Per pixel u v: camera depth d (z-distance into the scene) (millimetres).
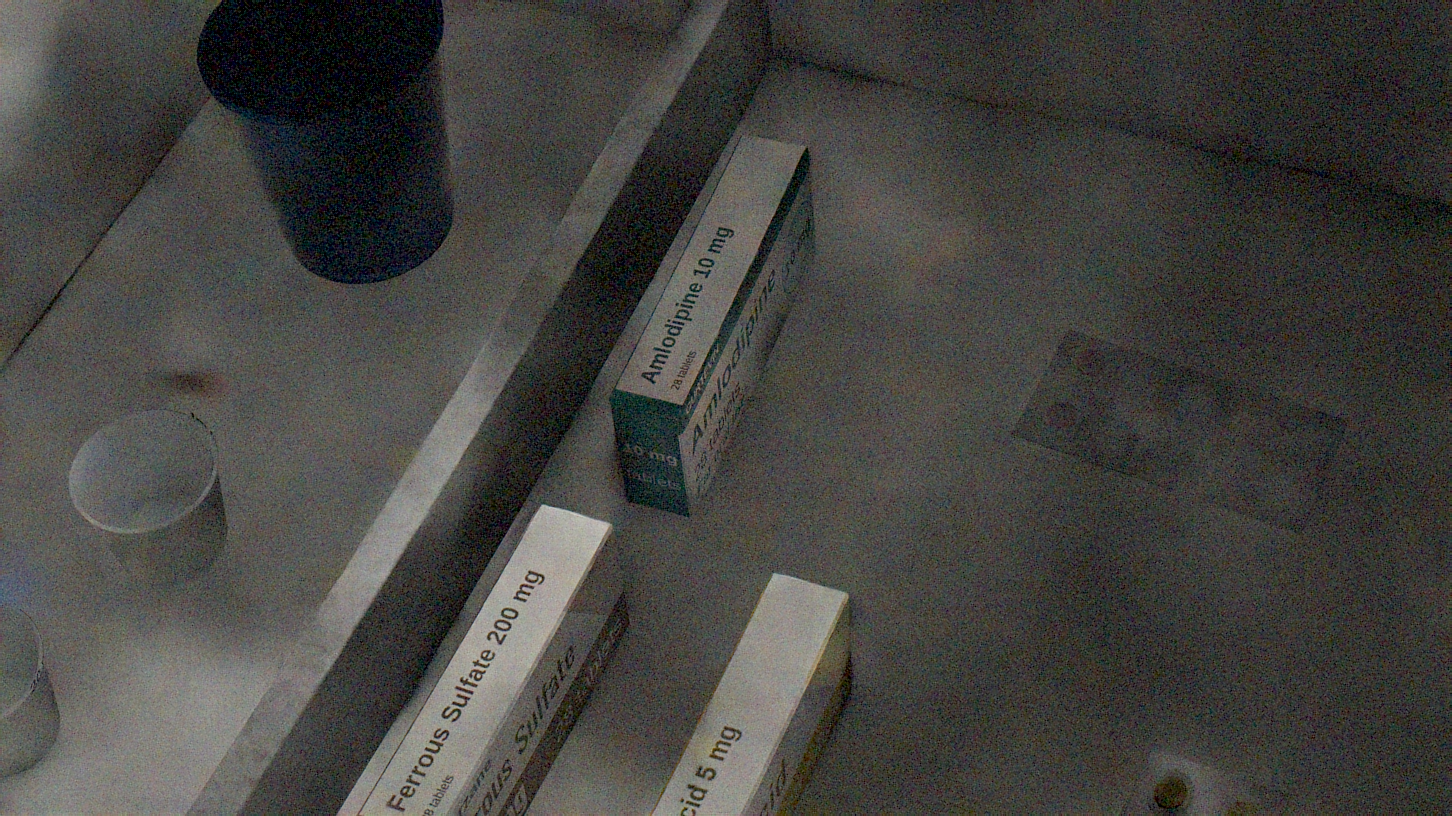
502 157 754
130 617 648
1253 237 653
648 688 593
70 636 648
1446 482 569
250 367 710
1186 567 576
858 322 669
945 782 548
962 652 576
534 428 643
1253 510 582
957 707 564
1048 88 704
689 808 513
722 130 728
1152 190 678
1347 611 550
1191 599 568
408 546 587
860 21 729
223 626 639
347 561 647
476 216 737
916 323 663
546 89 773
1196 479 595
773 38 754
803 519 622
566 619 566
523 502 647
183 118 796
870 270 683
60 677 637
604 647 595
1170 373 625
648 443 616
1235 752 529
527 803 571
